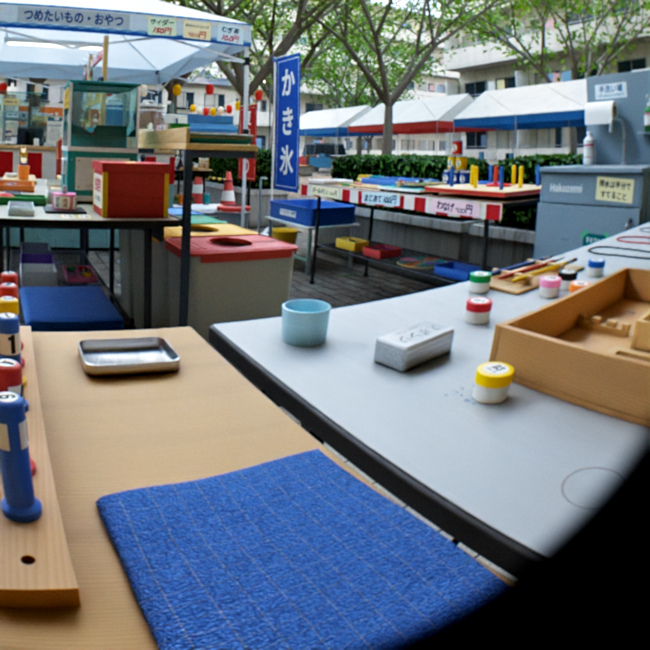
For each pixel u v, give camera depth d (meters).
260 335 0.554
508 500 0.189
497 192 1.947
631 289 0.460
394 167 3.782
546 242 1.733
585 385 0.270
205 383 0.424
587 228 1.531
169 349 0.486
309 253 3.735
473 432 0.283
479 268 2.248
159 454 0.300
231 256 1.718
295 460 0.271
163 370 0.443
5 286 0.402
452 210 2.174
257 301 1.760
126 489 0.254
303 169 19.865
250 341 0.535
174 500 0.230
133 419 0.351
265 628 0.126
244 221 4.622
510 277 0.669
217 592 0.153
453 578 0.131
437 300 0.642
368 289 3.199
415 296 0.674
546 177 1.793
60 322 1.628
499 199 2.029
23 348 0.444
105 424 0.340
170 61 6.716
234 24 4.464
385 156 3.980
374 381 0.406
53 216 1.508
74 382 0.413
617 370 0.244
